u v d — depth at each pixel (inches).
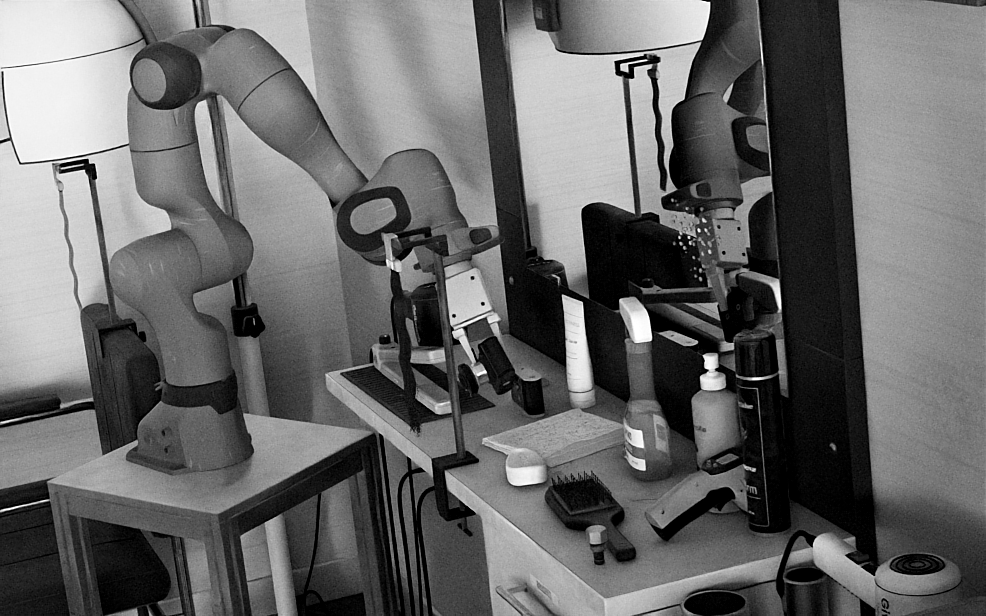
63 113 146.65
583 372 122.03
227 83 123.88
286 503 130.48
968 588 92.46
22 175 171.94
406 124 155.80
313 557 183.24
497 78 132.79
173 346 132.41
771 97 98.76
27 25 146.80
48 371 175.84
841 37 93.76
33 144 147.44
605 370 124.96
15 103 146.66
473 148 142.82
